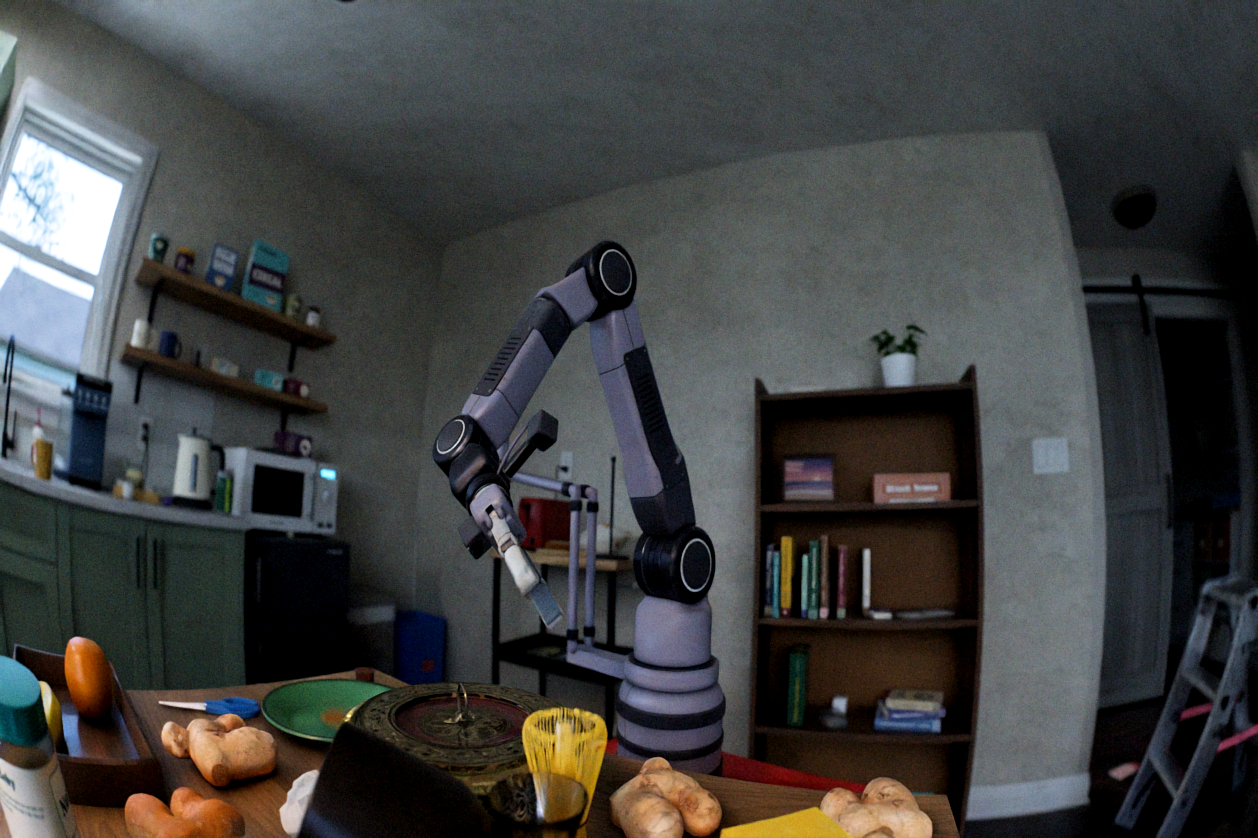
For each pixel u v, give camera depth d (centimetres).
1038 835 117.5
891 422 180.0
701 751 61.8
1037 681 143.9
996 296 170.3
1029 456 158.0
